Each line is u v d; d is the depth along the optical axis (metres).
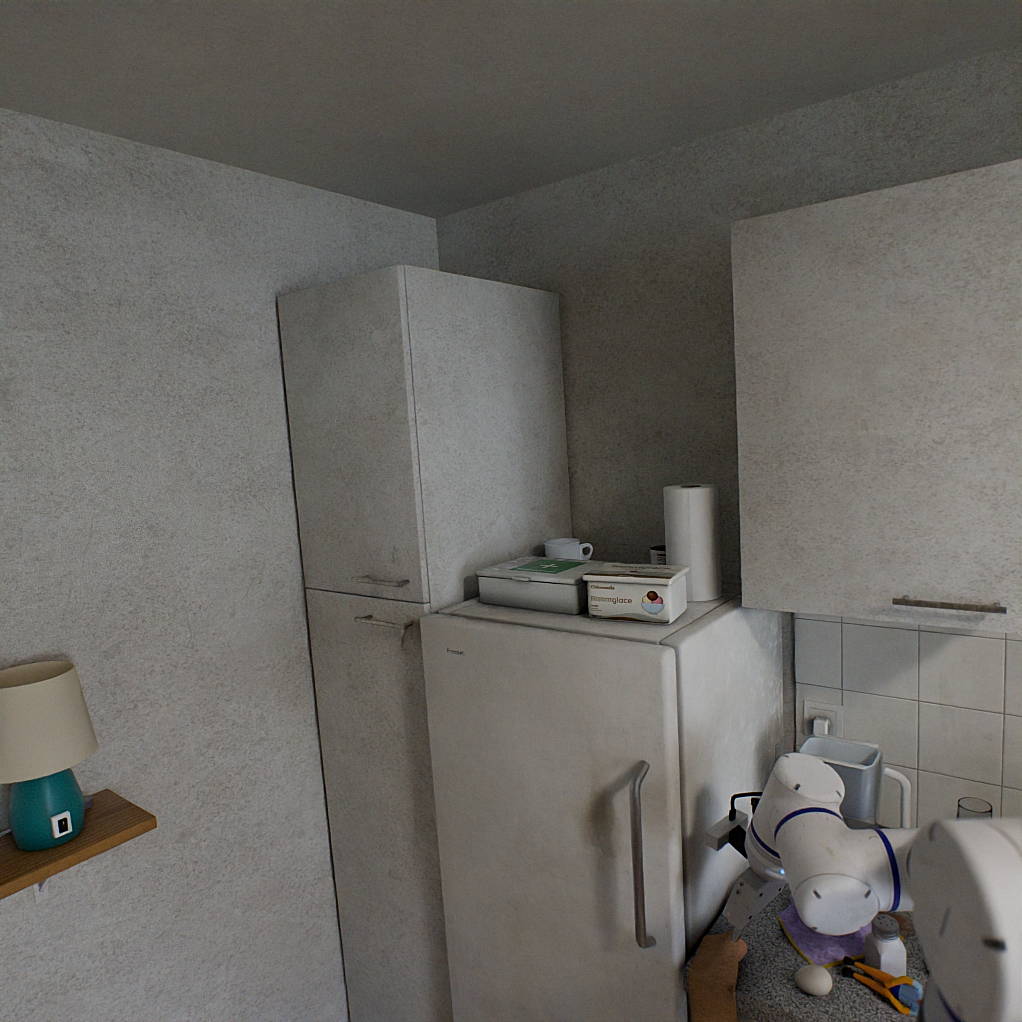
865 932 1.249
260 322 1.681
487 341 1.672
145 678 1.488
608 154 1.697
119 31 1.060
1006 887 0.413
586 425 1.909
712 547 1.453
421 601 1.532
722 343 1.662
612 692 1.223
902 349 1.152
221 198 1.596
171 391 1.519
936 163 1.364
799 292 1.235
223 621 1.624
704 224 1.650
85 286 1.380
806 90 1.412
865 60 1.300
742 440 1.329
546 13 1.094
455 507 1.599
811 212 1.206
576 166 1.764
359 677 1.692
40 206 1.315
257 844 1.702
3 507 1.281
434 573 1.551
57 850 1.210
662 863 1.206
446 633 1.443
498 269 2.015
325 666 1.767
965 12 1.151
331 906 1.877
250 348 1.662
